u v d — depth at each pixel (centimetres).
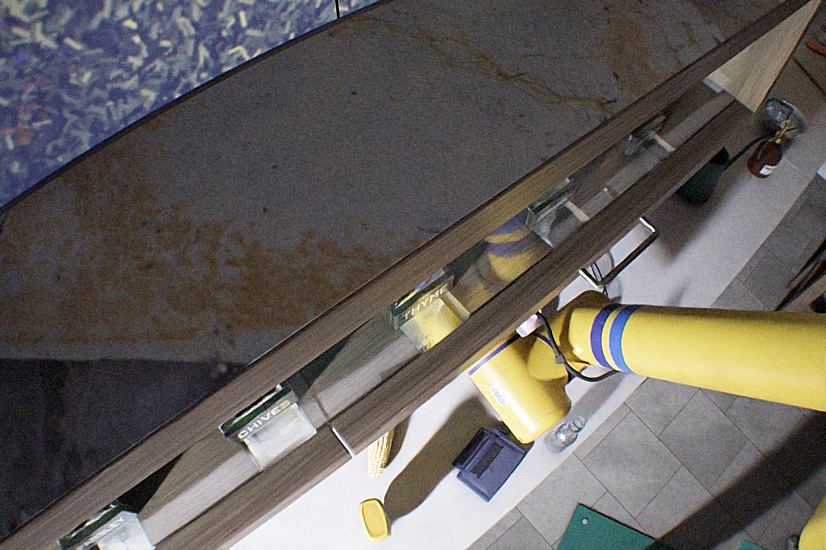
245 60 40.0
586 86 38.0
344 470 96.9
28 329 27.6
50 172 34.4
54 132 32.5
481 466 95.6
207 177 33.3
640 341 63.6
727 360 50.6
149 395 25.9
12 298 28.7
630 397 196.8
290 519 92.0
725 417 191.4
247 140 34.9
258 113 36.2
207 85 38.1
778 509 171.3
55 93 30.6
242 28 37.6
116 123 35.9
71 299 28.7
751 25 44.5
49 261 30.0
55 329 27.7
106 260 30.1
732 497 175.2
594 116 36.3
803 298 180.3
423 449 99.1
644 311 66.0
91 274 29.6
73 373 26.4
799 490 174.4
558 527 172.9
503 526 173.6
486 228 34.8
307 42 40.4
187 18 33.8
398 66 38.7
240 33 37.8
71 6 27.3
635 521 172.9
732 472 180.1
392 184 32.9
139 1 30.4
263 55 39.8
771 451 183.3
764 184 133.8
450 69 38.6
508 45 40.3
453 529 91.5
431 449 99.1
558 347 76.1
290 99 36.9
